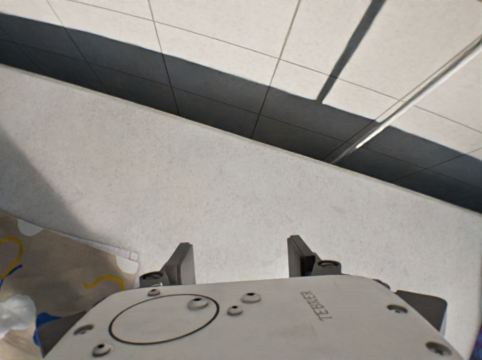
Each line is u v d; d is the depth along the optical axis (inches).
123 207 12.08
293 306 2.96
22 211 11.55
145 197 12.28
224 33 12.20
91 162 12.38
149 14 12.25
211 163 12.94
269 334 2.43
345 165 22.56
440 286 12.66
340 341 2.28
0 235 11.09
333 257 12.50
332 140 19.04
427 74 10.85
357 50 10.91
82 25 14.26
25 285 10.76
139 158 12.65
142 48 15.00
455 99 11.62
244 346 2.27
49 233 11.37
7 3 13.64
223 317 2.79
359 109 14.71
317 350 2.17
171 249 11.88
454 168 17.48
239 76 15.03
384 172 21.59
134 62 16.64
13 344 10.11
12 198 11.63
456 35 8.70
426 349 2.13
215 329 2.57
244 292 3.44
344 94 13.88
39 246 11.20
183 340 2.41
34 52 18.70
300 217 12.77
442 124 13.61
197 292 3.56
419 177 20.49
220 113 20.06
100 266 11.30
